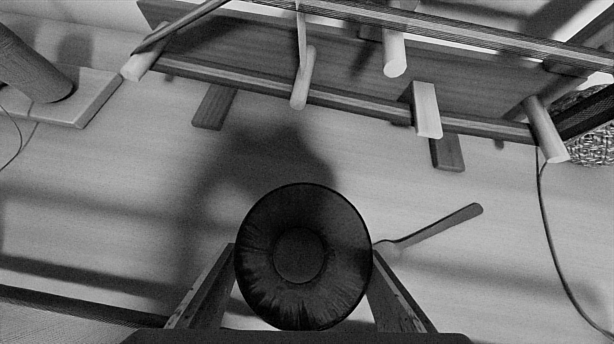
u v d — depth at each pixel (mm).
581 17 256
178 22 196
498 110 290
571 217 260
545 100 263
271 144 277
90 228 214
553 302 214
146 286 195
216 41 264
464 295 211
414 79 267
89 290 190
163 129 275
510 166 289
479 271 222
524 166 290
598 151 265
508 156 296
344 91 259
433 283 214
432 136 232
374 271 104
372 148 286
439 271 220
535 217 256
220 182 247
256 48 264
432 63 244
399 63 155
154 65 238
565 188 279
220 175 251
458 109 300
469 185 270
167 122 281
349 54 251
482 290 214
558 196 272
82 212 221
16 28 346
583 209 266
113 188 235
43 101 251
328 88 258
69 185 233
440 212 250
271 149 273
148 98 297
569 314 210
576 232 251
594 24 194
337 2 166
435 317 200
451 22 170
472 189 268
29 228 210
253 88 242
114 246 208
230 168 257
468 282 217
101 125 271
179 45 278
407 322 74
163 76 319
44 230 210
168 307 189
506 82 250
